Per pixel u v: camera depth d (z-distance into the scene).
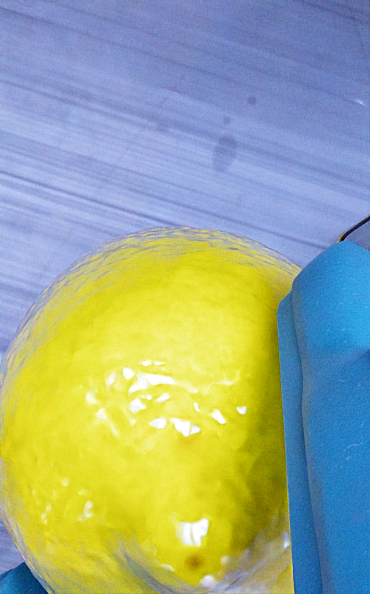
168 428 0.083
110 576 0.086
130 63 0.149
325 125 0.151
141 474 0.081
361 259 0.085
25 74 0.149
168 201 0.154
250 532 0.079
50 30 0.148
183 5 0.147
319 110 0.151
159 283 0.094
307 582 0.054
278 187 0.154
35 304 0.110
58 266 0.156
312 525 0.057
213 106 0.151
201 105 0.151
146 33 0.148
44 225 0.155
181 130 0.151
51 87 0.150
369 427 0.057
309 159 0.153
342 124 0.151
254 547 0.081
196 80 0.150
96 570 0.087
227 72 0.149
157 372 0.086
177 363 0.086
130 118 0.151
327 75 0.150
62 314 0.097
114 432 0.084
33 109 0.150
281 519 0.083
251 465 0.083
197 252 0.101
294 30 0.148
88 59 0.149
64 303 0.098
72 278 0.105
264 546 0.082
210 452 0.082
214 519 0.077
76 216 0.154
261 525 0.081
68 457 0.086
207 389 0.085
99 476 0.084
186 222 0.155
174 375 0.085
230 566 0.077
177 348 0.087
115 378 0.087
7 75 0.149
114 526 0.082
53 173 0.153
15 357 0.099
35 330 0.099
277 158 0.153
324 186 0.154
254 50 0.149
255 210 0.155
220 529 0.077
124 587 0.085
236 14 0.147
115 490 0.082
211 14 0.147
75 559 0.088
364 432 0.058
